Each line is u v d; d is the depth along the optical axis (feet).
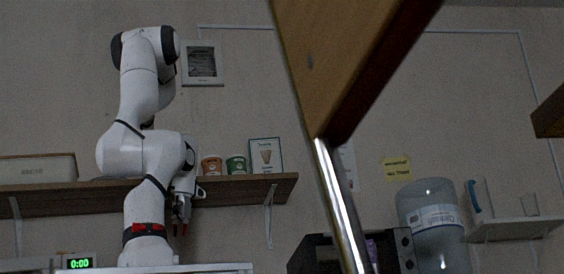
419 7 1.062
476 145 10.784
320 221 9.597
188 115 9.722
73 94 9.407
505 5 12.058
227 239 9.149
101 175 9.058
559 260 10.337
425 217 8.736
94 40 9.811
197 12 10.443
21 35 9.557
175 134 5.948
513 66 11.610
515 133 11.067
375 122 10.479
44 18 9.748
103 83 9.584
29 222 8.593
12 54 9.413
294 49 1.452
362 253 1.338
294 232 9.432
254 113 10.006
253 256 9.148
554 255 10.349
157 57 6.418
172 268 4.995
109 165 5.745
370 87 1.251
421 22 1.098
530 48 11.862
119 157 5.732
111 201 8.573
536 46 11.914
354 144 10.231
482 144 10.821
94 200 8.466
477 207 9.694
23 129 9.039
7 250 8.401
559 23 12.259
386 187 10.081
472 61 11.433
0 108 9.074
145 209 5.578
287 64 1.488
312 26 1.350
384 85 1.265
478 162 10.667
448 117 10.862
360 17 1.161
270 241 9.278
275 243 9.299
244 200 9.243
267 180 8.786
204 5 10.525
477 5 11.917
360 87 1.256
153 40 6.384
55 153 8.241
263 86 10.226
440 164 10.477
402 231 8.187
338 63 1.261
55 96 9.330
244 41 10.454
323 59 1.321
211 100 9.910
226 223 9.233
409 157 10.379
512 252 10.187
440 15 11.654
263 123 9.979
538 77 11.650
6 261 6.960
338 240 1.357
